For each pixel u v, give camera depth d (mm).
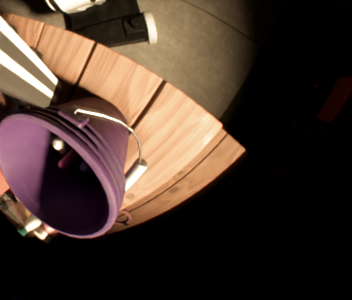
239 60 289
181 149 156
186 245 423
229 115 364
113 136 141
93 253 1072
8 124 168
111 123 163
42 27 319
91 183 213
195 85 518
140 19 531
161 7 561
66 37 278
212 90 440
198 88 506
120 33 636
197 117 136
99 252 1004
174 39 562
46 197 199
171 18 540
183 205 542
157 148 188
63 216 158
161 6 559
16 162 220
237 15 241
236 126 327
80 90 279
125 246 883
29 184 212
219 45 366
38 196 198
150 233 706
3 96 479
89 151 92
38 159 252
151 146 195
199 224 401
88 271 1363
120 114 215
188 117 147
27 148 241
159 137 185
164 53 625
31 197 194
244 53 260
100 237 1054
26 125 215
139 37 579
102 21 703
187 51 521
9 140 204
